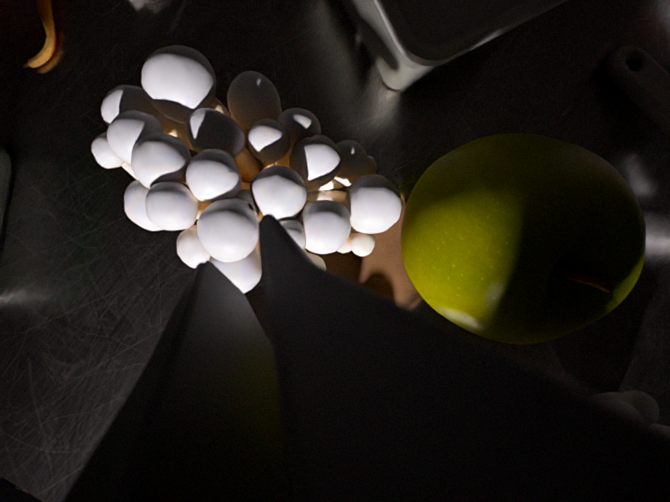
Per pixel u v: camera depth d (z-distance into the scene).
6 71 0.178
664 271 0.224
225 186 0.109
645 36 0.216
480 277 0.118
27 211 0.181
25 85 0.179
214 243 0.107
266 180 0.112
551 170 0.113
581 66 0.212
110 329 0.188
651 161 0.220
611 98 0.215
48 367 0.185
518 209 0.112
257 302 0.196
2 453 0.184
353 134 0.198
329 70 0.195
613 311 0.221
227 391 0.053
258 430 0.054
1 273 0.181
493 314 0.122
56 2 0.179
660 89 0.201
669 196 0.222
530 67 0.208
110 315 0.188
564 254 0.117
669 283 0.224
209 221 0.107
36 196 0.181
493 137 0.137
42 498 0.187
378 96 0.199
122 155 0.113
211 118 0.116
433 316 0.208
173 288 0.191
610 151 0.216
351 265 0.200
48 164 0.181
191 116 0.117
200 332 0.055
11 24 0.177
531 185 0.112
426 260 0.137
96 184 0.184
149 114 0.116
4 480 0.699
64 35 0.180
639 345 0.224
